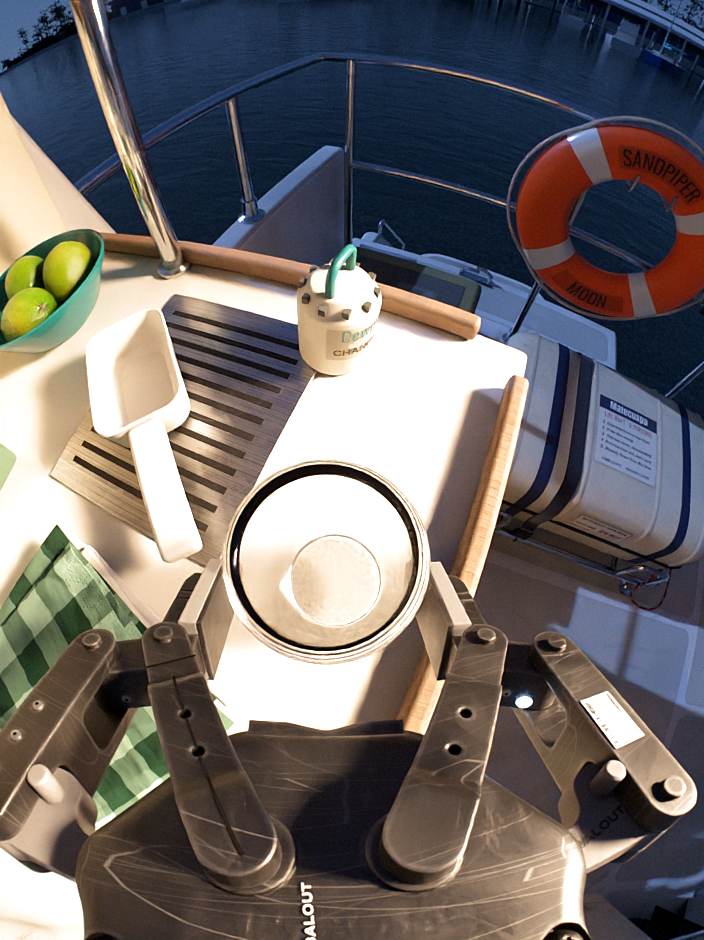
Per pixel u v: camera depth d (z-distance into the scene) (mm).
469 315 251
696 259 589
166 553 171
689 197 488
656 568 911
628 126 453
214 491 215
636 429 856
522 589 1074
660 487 799
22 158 192
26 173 205
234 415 233
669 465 824
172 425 217
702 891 555
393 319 269
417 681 170
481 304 1281
